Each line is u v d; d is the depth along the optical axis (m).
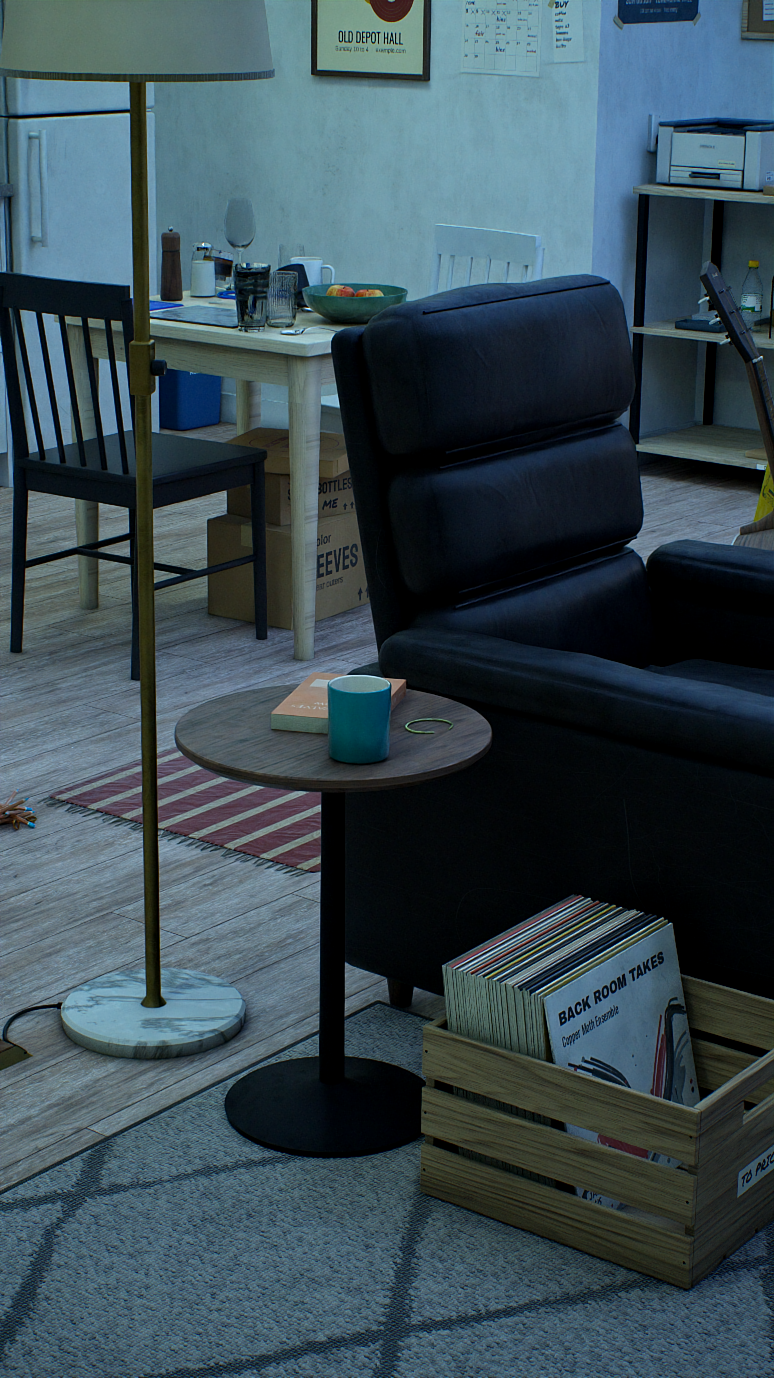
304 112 7.966
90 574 5.978
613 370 3.873
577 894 3.374
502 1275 2.965
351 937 3.668
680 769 3.224
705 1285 2.948
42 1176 3.193
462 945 3.530
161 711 5.196
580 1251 3.023
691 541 4.073
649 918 3.233
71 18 3.105
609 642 3.899
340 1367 2.767
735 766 3.181
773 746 3.120
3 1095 3.432
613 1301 2.911
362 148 7.849
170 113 8.333
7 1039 3.591
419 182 7.736
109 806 4.594
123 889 4.199
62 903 4.133
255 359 5.485
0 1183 3.186
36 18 3.134
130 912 4.097
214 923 4.055
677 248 7.767
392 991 3.731
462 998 3.063
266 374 5.474
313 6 7.822
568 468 3.802
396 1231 3.065
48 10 3.120
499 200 7.559
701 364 7.987
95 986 3.731
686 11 7.545
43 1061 3.540
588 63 7.250
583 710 3.296
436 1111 3.108
